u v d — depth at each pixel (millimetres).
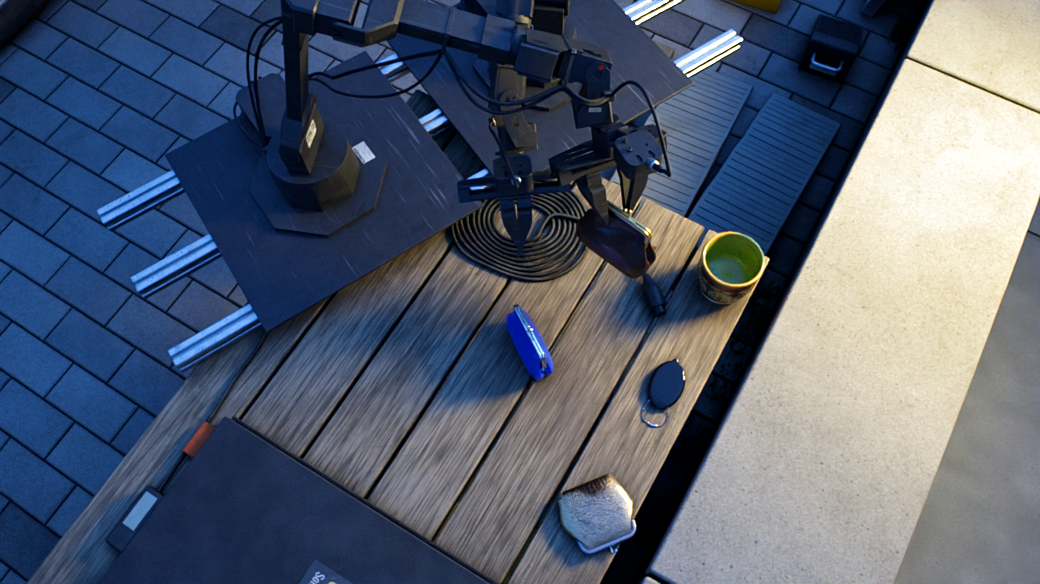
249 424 1171
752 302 1831
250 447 1137
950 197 1314
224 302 1874
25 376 1806
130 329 1849
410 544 1077
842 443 1148
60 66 2182
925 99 1398
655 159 928
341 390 1191
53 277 1909
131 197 1303
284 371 1205
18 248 1945
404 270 1272
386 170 1307
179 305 1873
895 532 1095
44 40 2223
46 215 1982
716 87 2068
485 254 1274
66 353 1827
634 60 1392
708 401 1752
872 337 1215
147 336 1841
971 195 1315
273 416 1176
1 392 1790
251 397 1189
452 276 1265
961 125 1374
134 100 2127
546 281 1259
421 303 1247
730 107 2025
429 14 934
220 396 1190
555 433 1158
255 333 1231
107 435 1745
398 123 1346
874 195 1318
